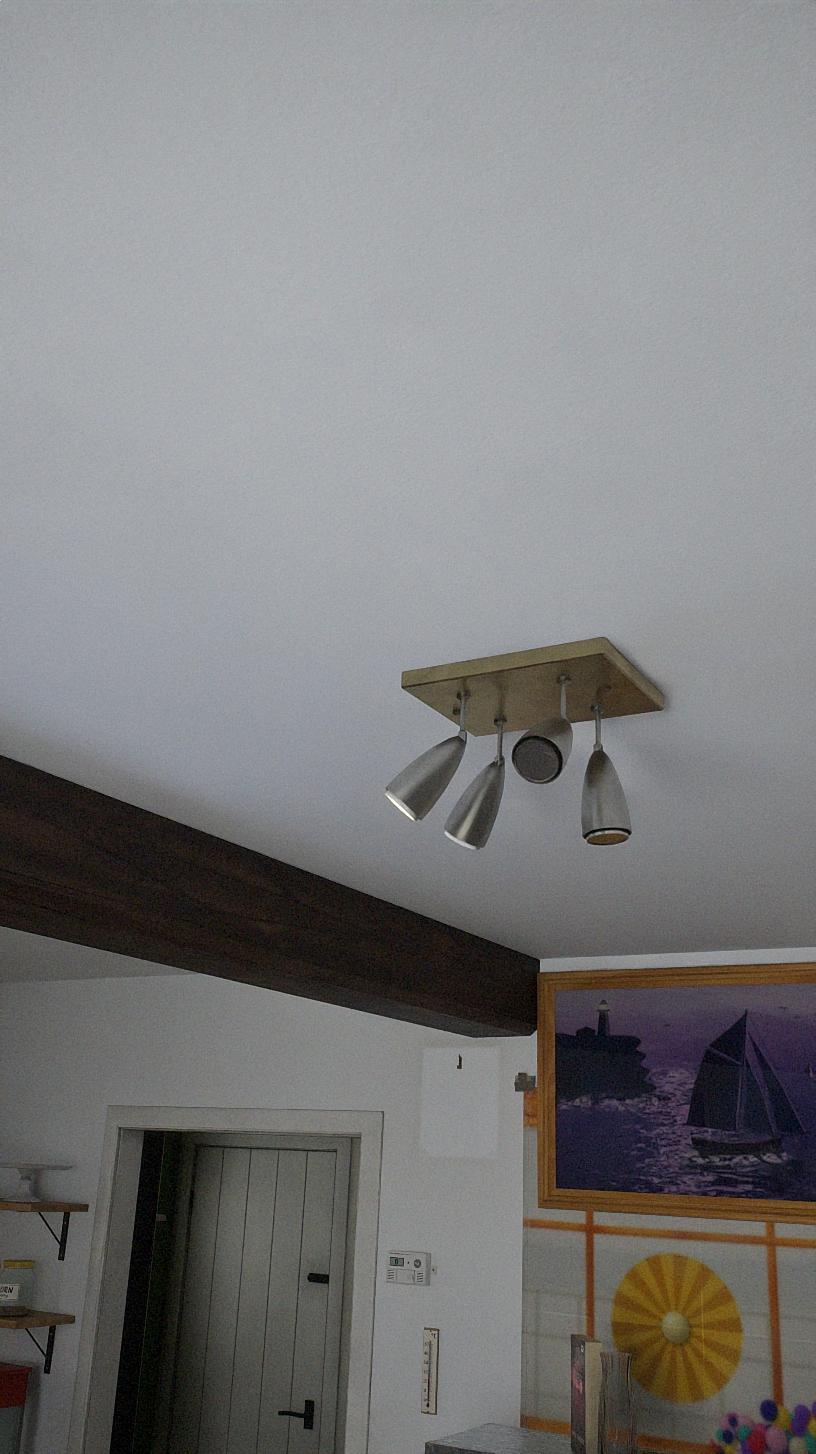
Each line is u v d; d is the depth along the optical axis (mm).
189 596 1347
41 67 700
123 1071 4107
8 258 850
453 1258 3350
